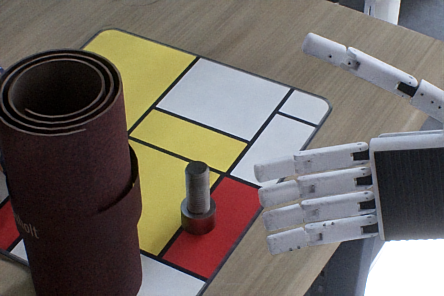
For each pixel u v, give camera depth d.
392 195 0.662
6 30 0.990
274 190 0.678
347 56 0.637
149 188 0.809
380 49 0.959
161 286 0.729
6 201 0.798
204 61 0.942
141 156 0.839
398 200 0.664
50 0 1.032
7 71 0.611
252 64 0.940
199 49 0.960
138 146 0.849
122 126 0.609
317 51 0.632
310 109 0.886
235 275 0.738
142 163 0.832
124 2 1.026
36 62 0.620
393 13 1.416
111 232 0.637
